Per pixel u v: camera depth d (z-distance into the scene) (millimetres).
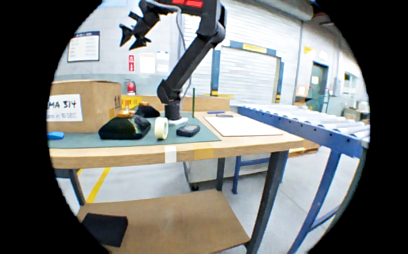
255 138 427
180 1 411
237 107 1282
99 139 337
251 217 1099
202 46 411
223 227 744
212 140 382
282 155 481
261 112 972
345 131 542
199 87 2892
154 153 300
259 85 3314
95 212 734
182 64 451
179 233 692
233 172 1455
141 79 2586
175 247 613
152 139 364
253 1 2758
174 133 422
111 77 2412
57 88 322
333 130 542
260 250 820
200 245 634
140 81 2589
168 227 721
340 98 4615
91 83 347
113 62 2360
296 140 429
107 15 2107
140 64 2513
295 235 911
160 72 2659
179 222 760
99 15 2055
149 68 2579
